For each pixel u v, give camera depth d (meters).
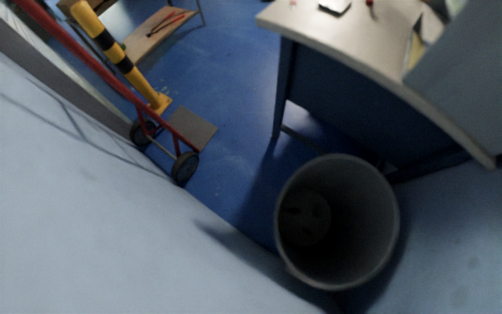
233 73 1.367
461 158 0.362
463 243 0.265
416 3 0.444
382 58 0.345
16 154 0.153
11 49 0.332
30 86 0.367
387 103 0.477
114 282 0.145
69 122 0.465
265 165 1.129
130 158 0.764
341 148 1.132
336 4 0.396
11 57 0.345
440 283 0.266
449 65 0.218
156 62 1.486
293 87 0.711
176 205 0.638
